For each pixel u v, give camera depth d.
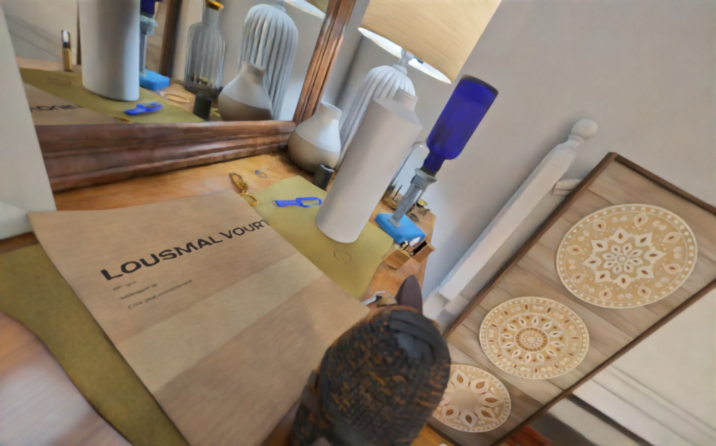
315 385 0.167
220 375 0.222
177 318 0.242
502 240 0.926
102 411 0.177
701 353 0.876
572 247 0.854
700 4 0.687
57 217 0.253
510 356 1.010
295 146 0.596
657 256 0.798
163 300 0.249
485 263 0.991
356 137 0.398
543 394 1.020
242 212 0.397
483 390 1.080
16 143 0.219
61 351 0.191
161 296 0.251
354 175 0.402
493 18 0.824
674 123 0.776
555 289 0.908
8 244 0.233
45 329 0.197
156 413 0.188
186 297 0.261
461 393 1.113
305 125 0.596
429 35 0.515
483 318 1.003
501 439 1.119
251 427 0.203
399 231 0.553
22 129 0.219
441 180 1.034
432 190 1.057
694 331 0.865
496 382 1.056
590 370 0.948
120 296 0.235
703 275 0.785
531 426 1.284
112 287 0.238
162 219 0.321
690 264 0.782
